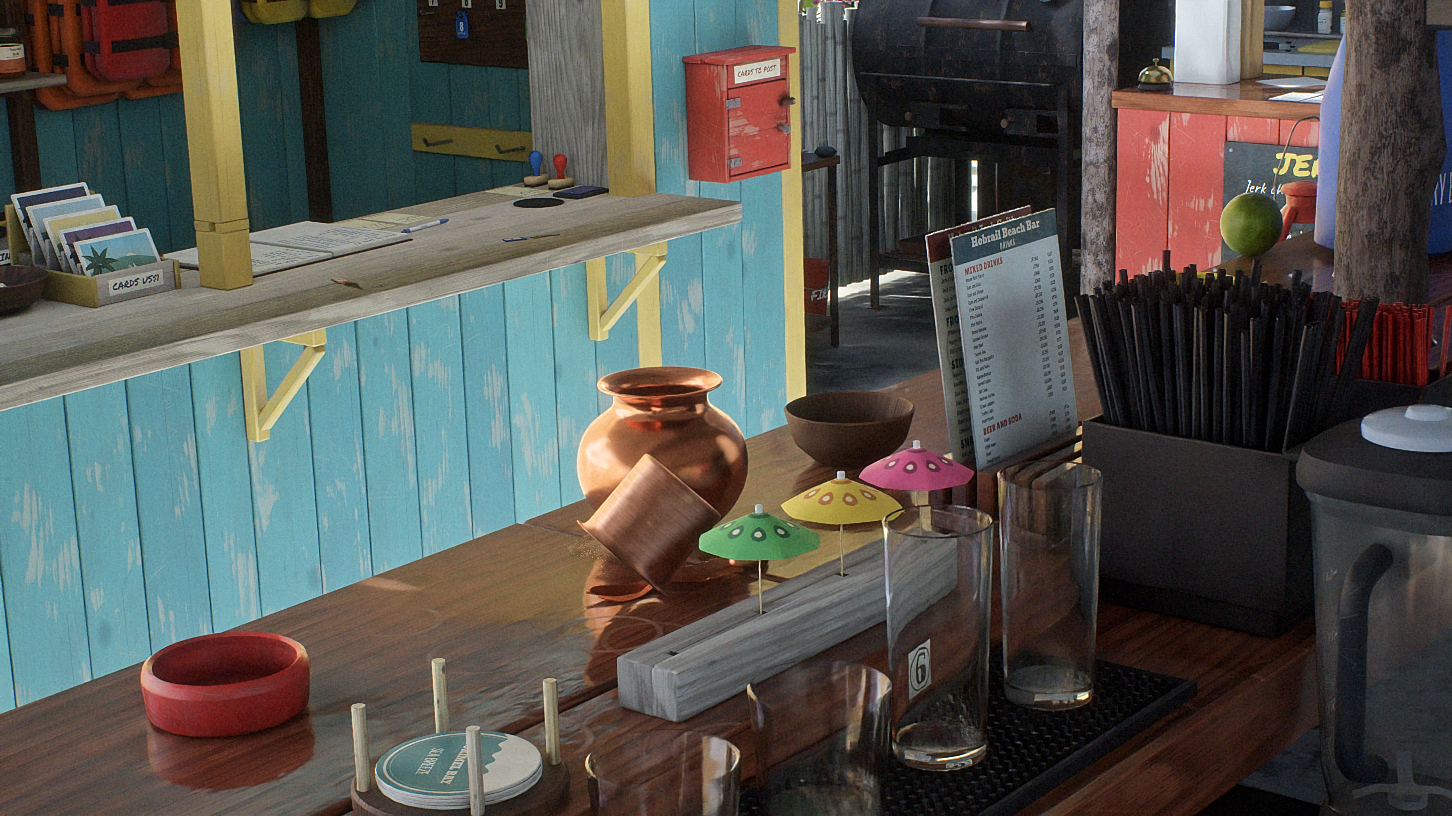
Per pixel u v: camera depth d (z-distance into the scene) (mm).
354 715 1315
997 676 1588
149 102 5630
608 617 1628
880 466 1647
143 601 3884
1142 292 1664
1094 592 1768
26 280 3884
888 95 7716
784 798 1410
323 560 4187
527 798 1311
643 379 1814
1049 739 1479
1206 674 1602
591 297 4630
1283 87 5730
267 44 5887
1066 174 7326
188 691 1430
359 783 1326
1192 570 1676
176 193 5731
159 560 3898
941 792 1407
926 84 7577
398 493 4309
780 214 5099
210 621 4002
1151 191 5748
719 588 1680
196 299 3873
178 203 5740
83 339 3609
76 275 3841
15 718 1480
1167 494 1676
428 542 4388
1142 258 5804
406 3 5742
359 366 4191
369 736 1435
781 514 1847
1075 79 7227
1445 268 2670
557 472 4645
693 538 1636
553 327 4580
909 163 8311
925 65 7544
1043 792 1420
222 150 3881
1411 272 2274
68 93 5317
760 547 1489
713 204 4604
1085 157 5852
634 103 4672
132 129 5602
